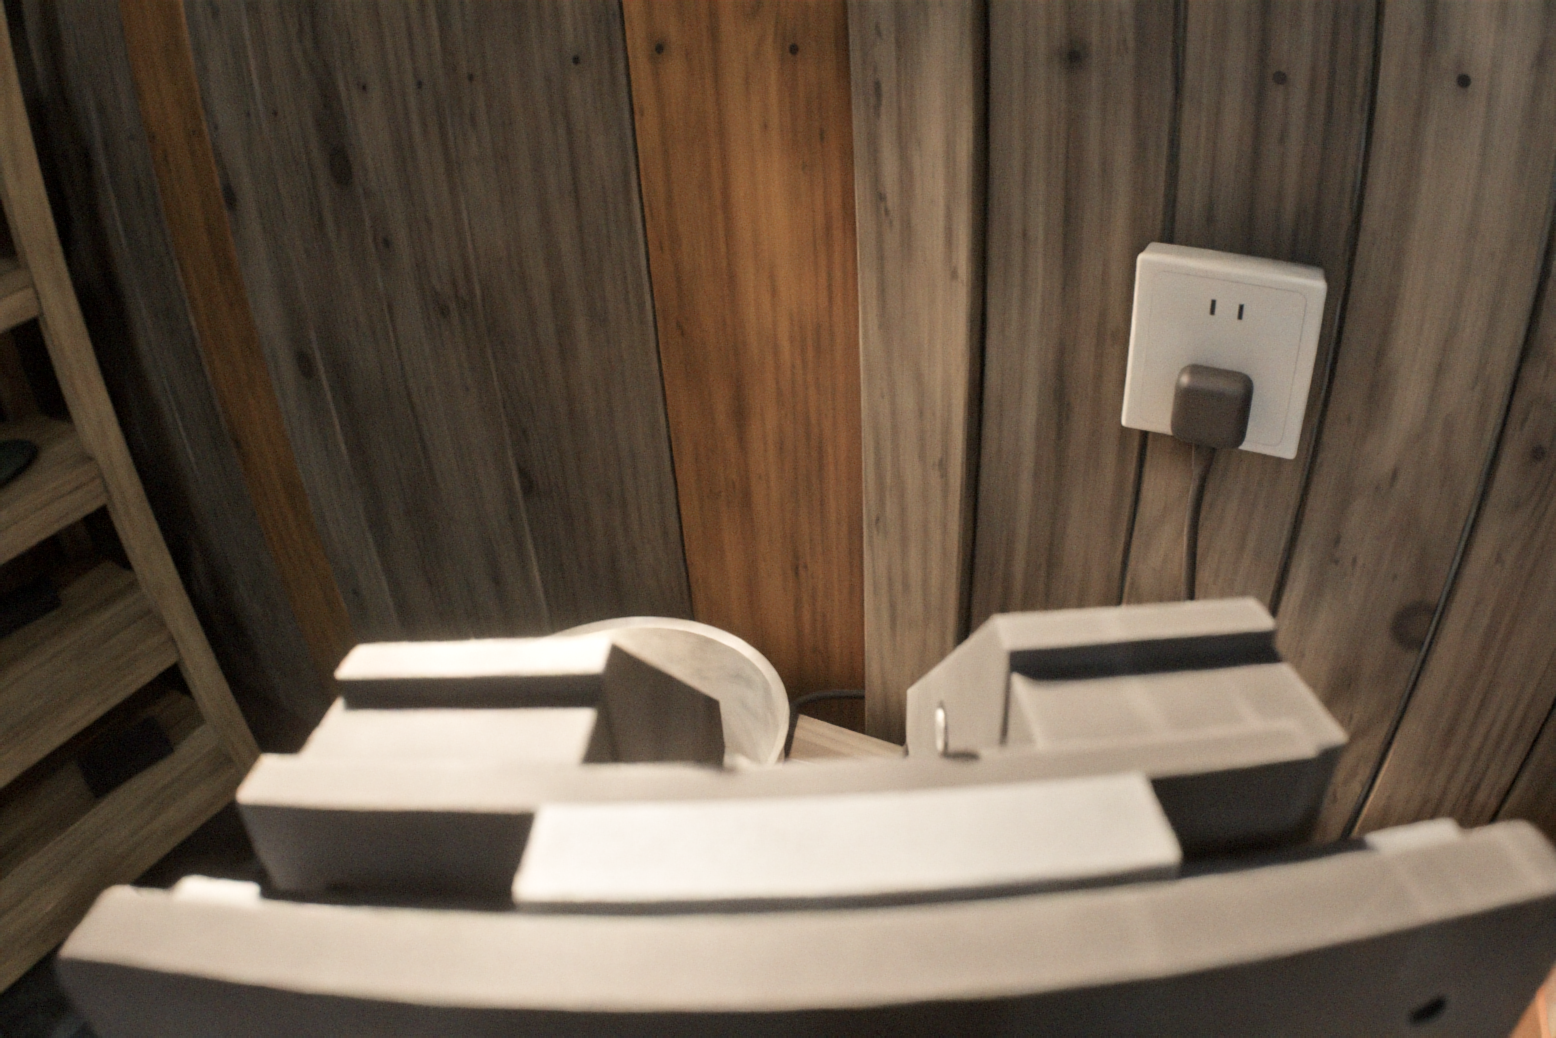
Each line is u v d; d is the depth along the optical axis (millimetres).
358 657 81
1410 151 335
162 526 1277
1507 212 323
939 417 507
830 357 546
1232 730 61
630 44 504
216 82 711
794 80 468
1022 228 449
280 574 1100
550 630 831
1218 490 461
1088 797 57
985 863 53
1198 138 383
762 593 670
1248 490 452
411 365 749
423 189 643
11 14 865
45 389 1225
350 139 659
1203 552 482
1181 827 60
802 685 697
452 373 726
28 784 1171
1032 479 517
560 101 546
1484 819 458
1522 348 353
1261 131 366
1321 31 330
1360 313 381
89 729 1285
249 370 904
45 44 848
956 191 438
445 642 948
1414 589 426
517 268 634
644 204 556
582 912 53
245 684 1397
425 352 731
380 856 62
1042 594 551
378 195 671
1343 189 359
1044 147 423
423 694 79
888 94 429
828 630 656
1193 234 406
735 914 53
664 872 54
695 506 662
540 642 82
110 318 1052
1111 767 59
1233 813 60
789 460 599
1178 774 58
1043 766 60
